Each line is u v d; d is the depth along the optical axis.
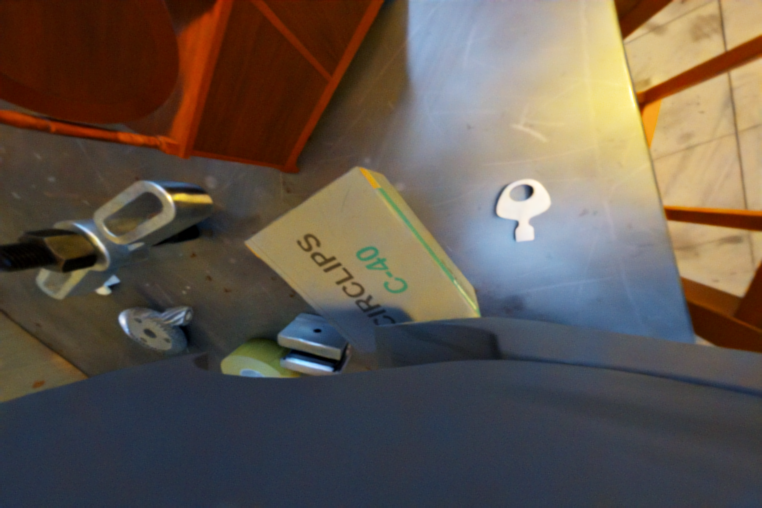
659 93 0.522
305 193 0.137
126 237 0.108
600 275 0.119
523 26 0.086
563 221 0.112
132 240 0.108
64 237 0.107
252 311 0.199
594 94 0.090
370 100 0.108
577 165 0.101
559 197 0.108
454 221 0.124
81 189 0.180
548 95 0.093
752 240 0.733
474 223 0.122
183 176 0.152
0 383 0.308
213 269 0.187
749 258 0.755
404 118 0.108
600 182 0.102
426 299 0.102
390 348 0.082
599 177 0.101
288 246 0.105
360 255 0.099
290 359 0.168
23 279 0.272
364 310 0.113
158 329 0.224
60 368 0.352
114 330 0.277
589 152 0.098
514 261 0.127
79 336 0.308
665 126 0.662
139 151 0.151
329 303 0.116
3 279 0.284
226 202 0.154
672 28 0.580
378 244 0.094
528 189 0.109
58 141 0.164
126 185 0.167
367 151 0.119
